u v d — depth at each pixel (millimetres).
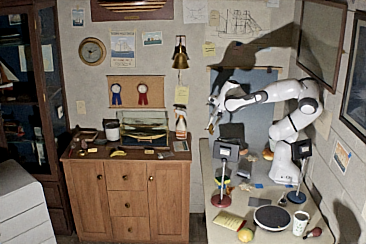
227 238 1555
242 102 1741
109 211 2353
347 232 1410
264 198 1851
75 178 2244
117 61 2348
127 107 2482
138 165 2186
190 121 2538
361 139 1303
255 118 2493
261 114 2480
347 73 1429
